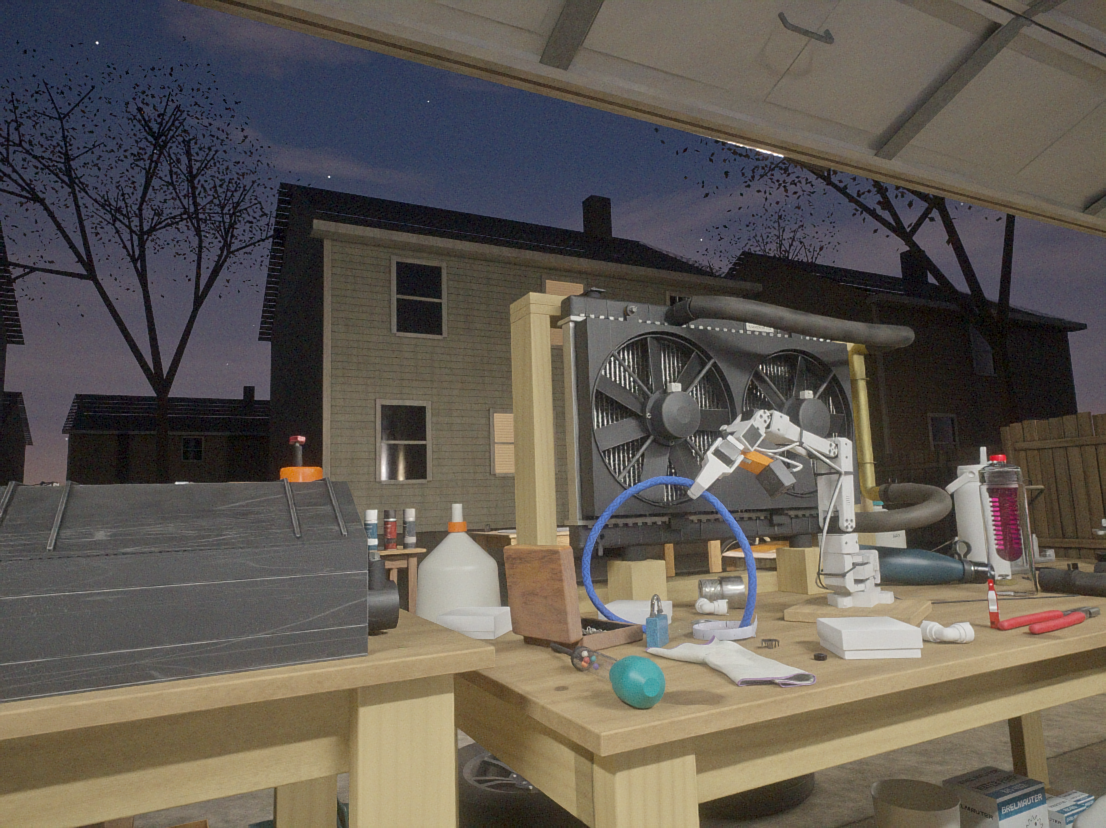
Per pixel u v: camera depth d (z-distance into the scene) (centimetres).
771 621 110.5
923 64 210.4
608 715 64.6
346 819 199.1
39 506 60.2
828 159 248.5
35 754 55.9
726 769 73.0
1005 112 235.4
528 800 195.1
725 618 114.7
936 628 90.7
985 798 150.8
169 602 58.0
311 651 62.4
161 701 54.4
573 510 122.5
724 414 134.5
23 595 53.8
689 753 66.8
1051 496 856.1
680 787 65.9
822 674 76.8
